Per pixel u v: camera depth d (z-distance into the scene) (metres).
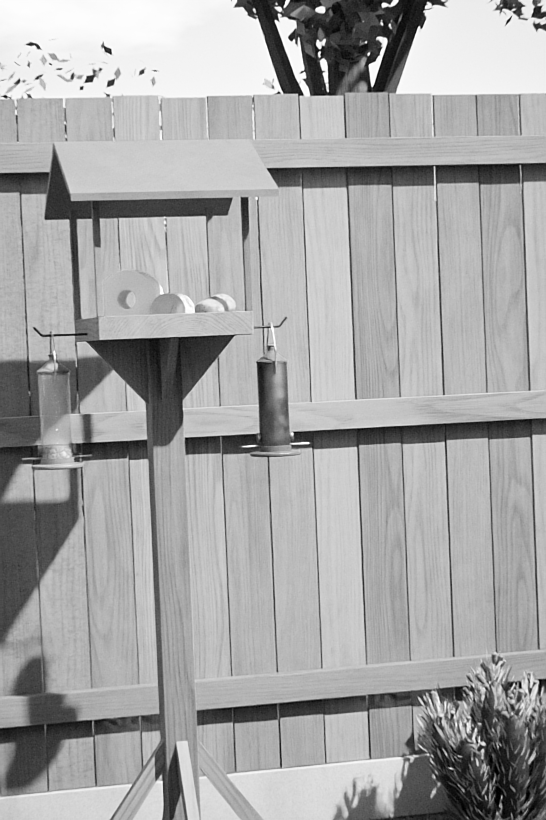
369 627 4.325
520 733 3.987
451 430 4.359
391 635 4.339
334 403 4.255
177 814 3.712
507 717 3.974
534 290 4.399
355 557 4.314
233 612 4.247
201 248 4.198
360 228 4.288
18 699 4.099
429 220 4.332
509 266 4.384
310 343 4.271
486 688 4.092
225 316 3.545
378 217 4.298
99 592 4.166
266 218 4.233
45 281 4.117
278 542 4.265
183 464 3.692
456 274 4.349
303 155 4.218
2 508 4.107
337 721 4.316
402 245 4.318
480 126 4.355
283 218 4.243
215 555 4.229
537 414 4.379
